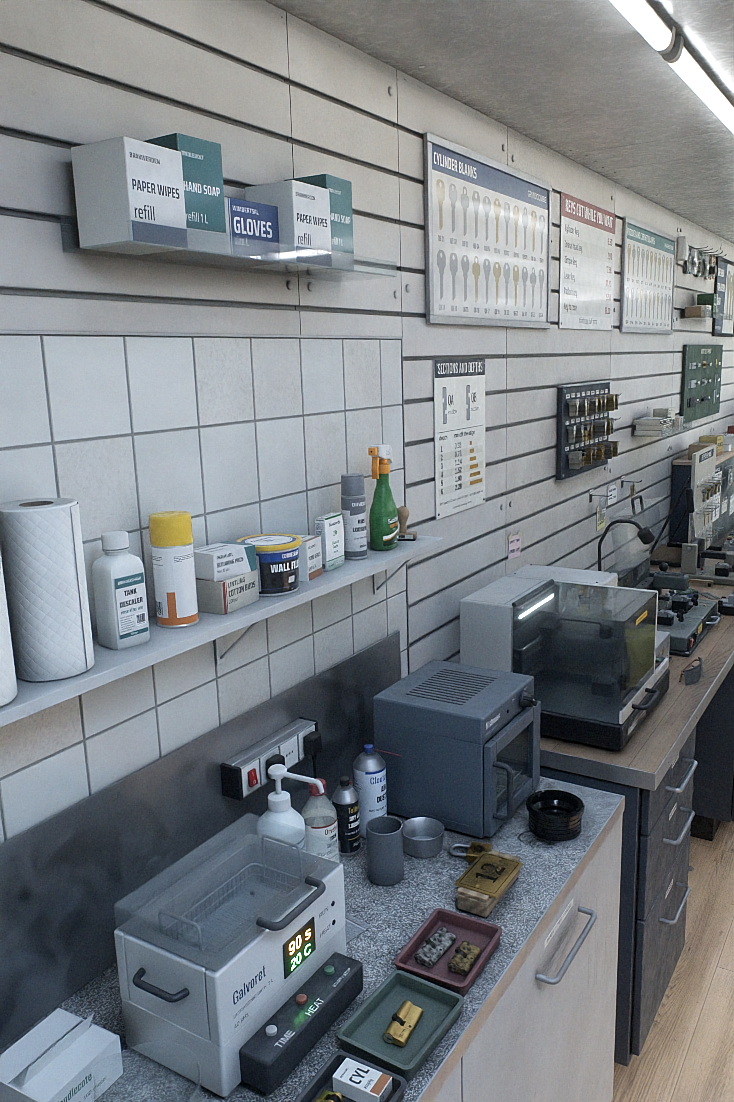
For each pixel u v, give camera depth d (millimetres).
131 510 1374
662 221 3826
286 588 1537
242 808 1671
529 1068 1522
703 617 2916
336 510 1863
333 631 1894
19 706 1064
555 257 2805
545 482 2898
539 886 1593
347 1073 1151
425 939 1419
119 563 1245
